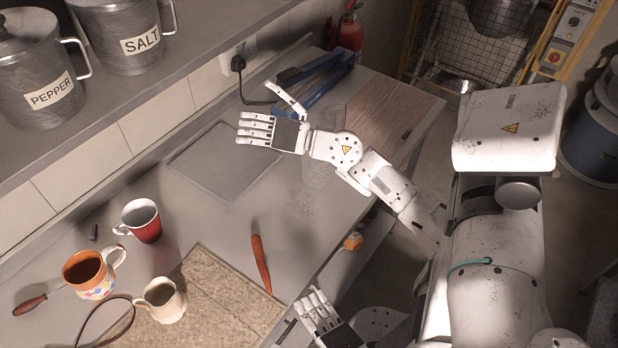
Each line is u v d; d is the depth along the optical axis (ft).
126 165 3.645
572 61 6.024
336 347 2.466
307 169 3.898
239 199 3.650
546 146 1.173
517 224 1.425
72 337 2.818
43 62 2.009
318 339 2.515
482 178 1.604
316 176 3.841
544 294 1.313
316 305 2.705
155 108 3.663
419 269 6.354
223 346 2.787
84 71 2.621
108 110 2.363
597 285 5.569
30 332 2.833
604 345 4.946
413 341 2.428
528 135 1.217
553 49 5.893
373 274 6.291
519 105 1.345
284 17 4.649
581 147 7.482
